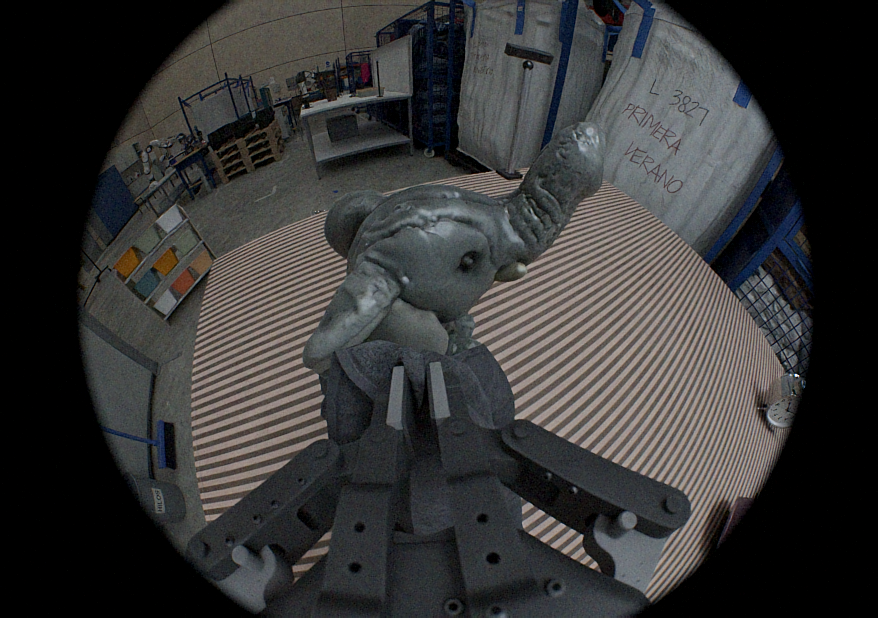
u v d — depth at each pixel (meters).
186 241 1.027
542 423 0.245
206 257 1.229
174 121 3.681
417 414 0.106
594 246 0.451
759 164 0.316
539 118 1.305
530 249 0.138
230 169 2.602
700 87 0.354
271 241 0.438
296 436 0.222
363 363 0.102
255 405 0.236
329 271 0.382
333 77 6.189
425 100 2.076
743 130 0.292
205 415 0.211
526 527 0.171
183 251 1.021
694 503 0.139
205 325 0.301
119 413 0.382
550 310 0.345
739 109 0.257
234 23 2.478
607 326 0.328
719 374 0.257
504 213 0.135
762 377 0.229
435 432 0.073
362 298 0.114
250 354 0.280
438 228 0.118
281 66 4.975
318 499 0.054
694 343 0.303
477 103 1.504
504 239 0.135
